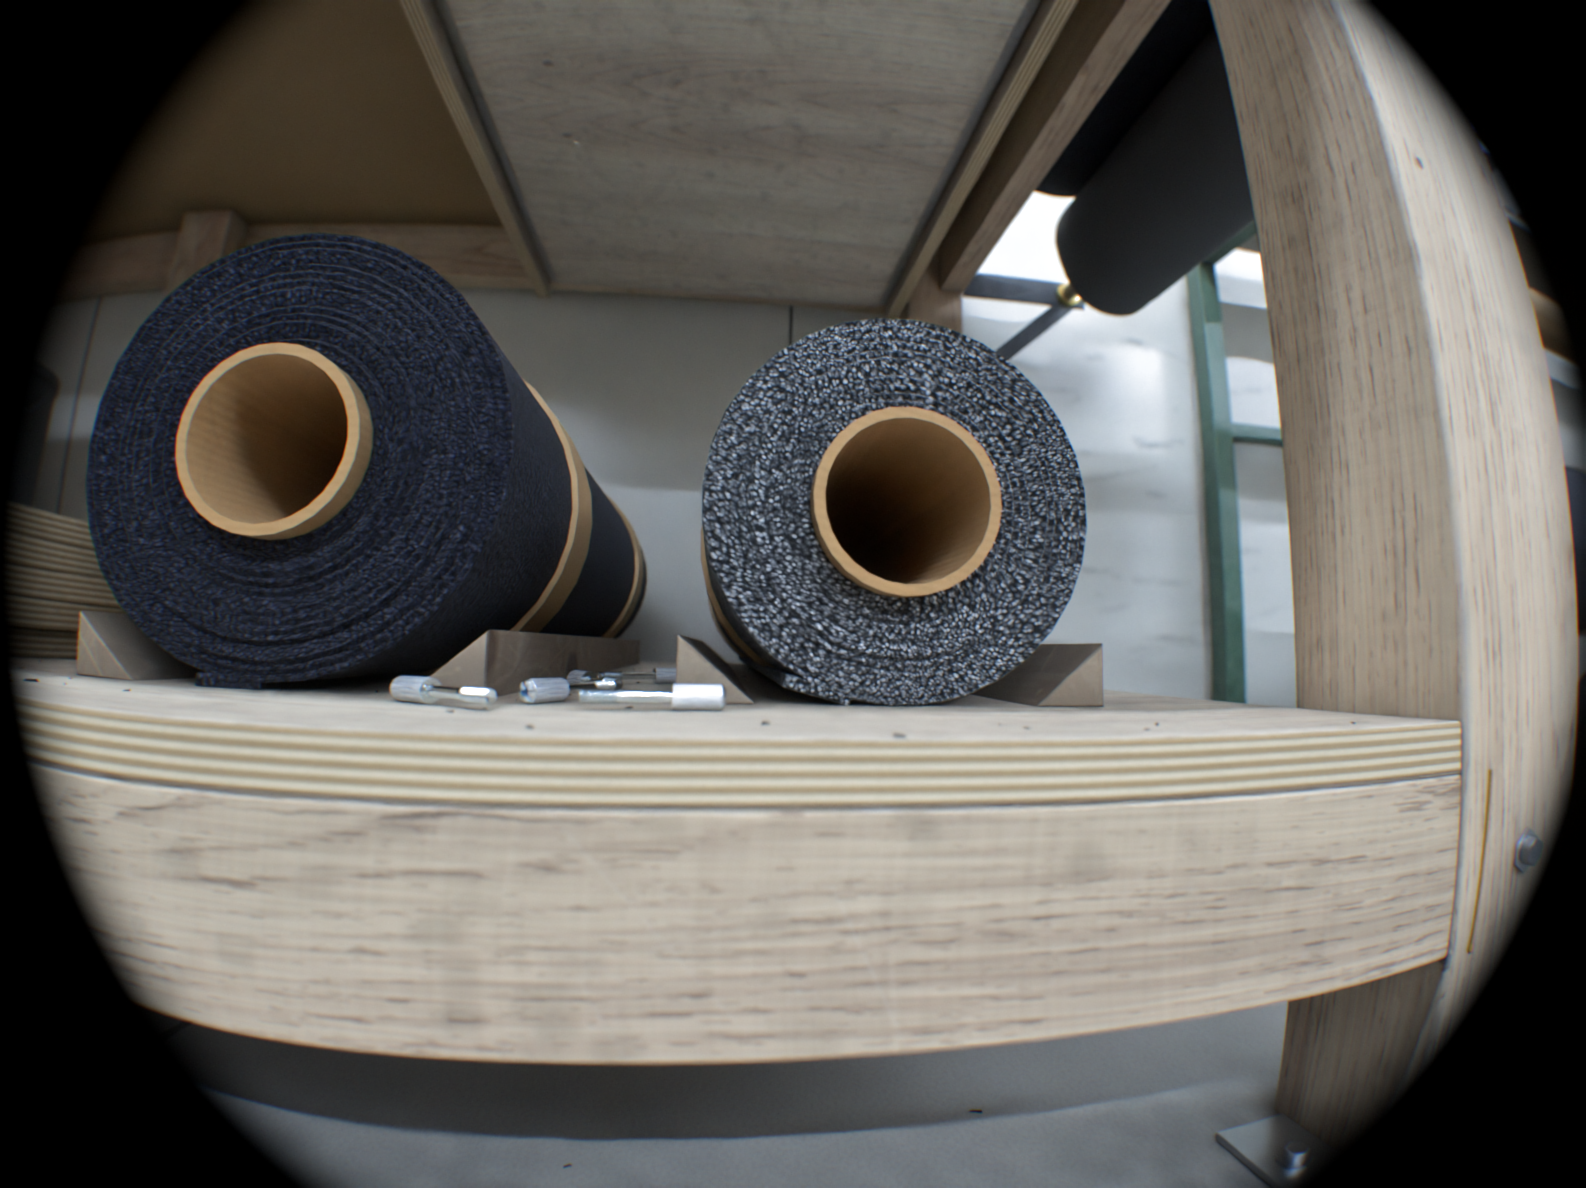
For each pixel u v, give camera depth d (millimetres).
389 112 769
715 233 855
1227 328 1247
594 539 511
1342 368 283
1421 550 244
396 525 290
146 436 278
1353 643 275
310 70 682
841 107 637
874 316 1157
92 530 270
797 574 309
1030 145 723
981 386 331
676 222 832
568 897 179
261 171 850
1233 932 201
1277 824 207
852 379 323
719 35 551
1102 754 202
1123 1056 351
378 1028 168
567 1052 174
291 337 293
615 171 734
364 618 284
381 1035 168
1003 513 323
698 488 1087
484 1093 307
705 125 664
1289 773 209
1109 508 1171
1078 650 340
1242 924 202
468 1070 325
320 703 238
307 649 278
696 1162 271
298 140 799
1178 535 1182
